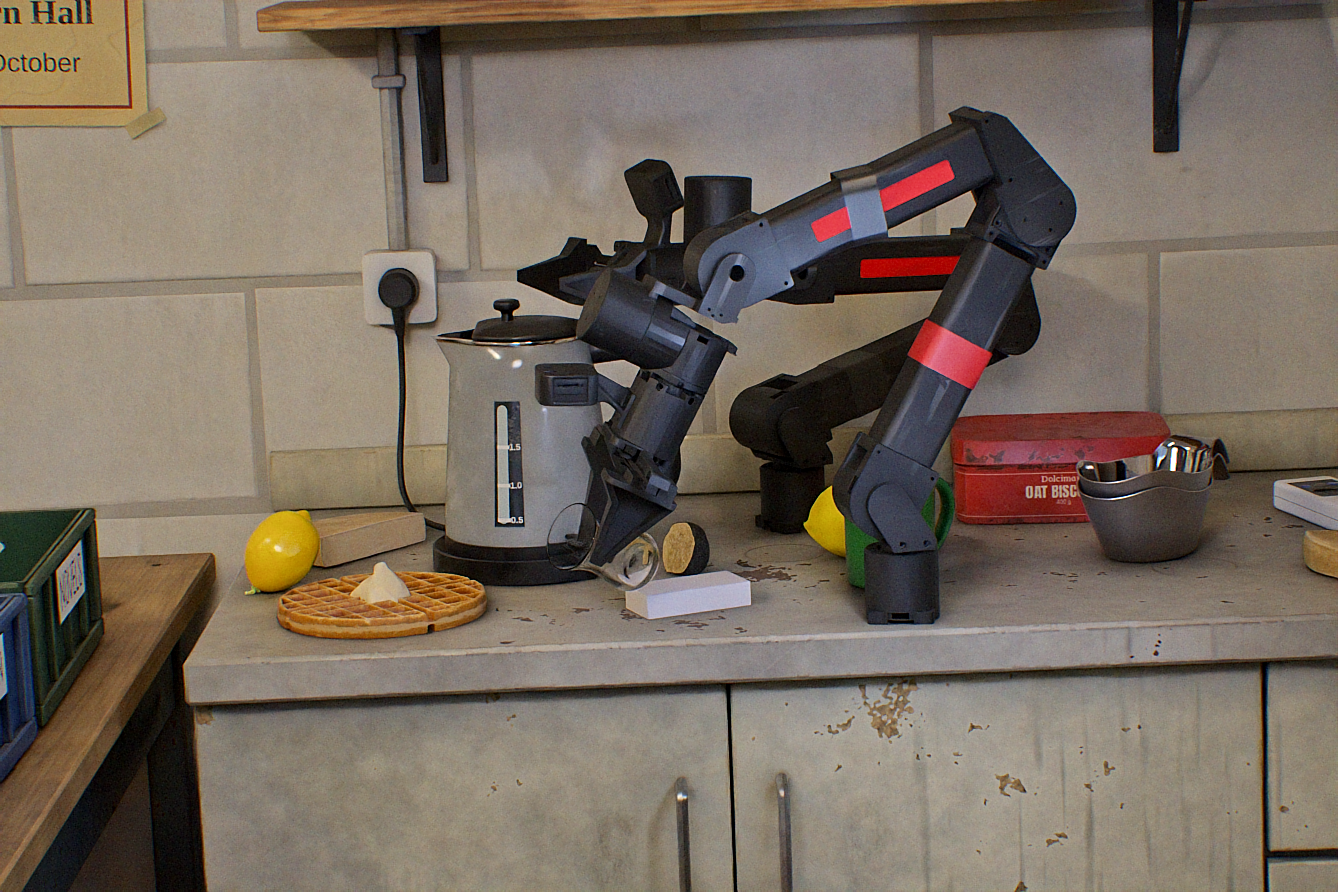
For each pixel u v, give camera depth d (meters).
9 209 3.017
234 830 2.517
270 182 3.013
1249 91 3.008
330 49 2.991
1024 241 2.433
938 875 2.531
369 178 3.013
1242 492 2.951
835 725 2.506
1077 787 2.518
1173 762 2.515
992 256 2.447
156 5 2.981
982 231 2.448
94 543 2.687
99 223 3.019
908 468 2.459
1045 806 2.521
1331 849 2.551
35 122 2.996
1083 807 2.521
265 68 2.993
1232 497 2.930
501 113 3.003
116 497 3.071
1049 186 2.429
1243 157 3.020
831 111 3.006
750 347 3.049
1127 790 2.519
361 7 2.783
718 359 2.425
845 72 2.999
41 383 3.049
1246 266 3.040
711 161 3.014
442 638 2.504
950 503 2.664
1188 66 3.003
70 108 2.994
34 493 3.070
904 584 2.478
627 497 2.415
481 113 3.003
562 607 2.594
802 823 2.521
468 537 2.702
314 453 3.031
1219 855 2.530
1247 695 2.505
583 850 2.523
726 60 2.996
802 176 3.017
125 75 2.989
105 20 2.979
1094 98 3.008
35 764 2.334
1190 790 2.519
